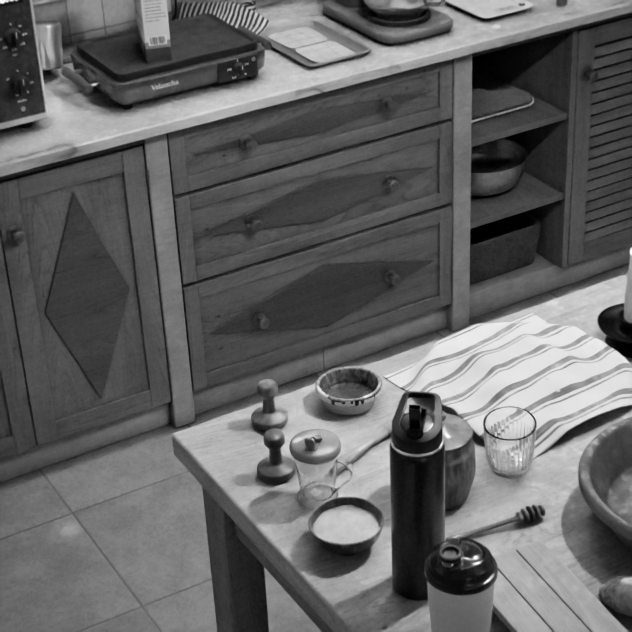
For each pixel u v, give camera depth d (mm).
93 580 3413
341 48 3809
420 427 1920
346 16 3944
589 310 2713
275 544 2177
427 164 3984
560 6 4027
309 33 3917
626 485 2238
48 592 3384
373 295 4080
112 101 3585
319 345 4056
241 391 4024
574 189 4291
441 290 4198
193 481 3725
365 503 2180
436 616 1887
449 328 4299
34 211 3448
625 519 2168
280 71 3705
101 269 3601
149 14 3488
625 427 2260
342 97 3750
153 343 3772
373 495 2267
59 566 3462
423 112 3891
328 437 2223
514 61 4305
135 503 3658
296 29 3944
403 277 4107
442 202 4058
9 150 3360
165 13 3497
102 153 3463
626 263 4582
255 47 3630
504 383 2437
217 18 3786
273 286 3898
